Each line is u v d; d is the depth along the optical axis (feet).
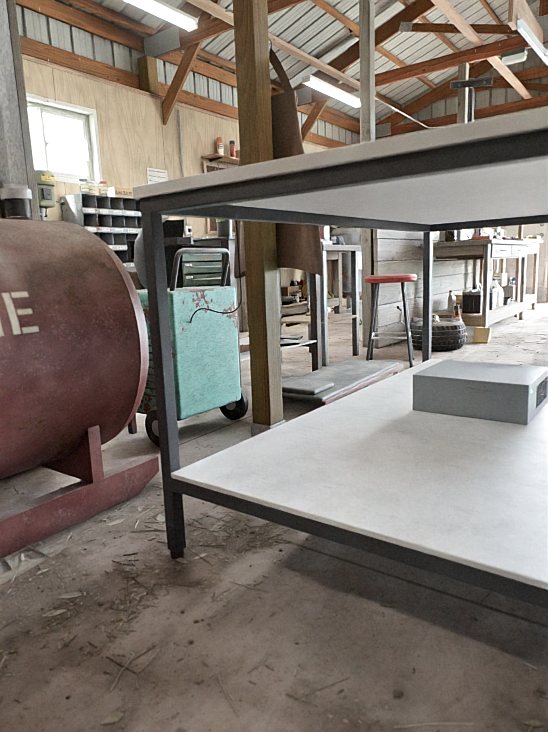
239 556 4.371
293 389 8.444
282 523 3.591
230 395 7.826
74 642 3.439
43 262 4.629
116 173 16.869
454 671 3.064
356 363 10.812
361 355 13.607
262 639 3.389
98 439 5.182
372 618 3.544
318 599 3.768
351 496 3.656
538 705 2.814
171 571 4.196
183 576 4.121
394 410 5.720
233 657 3.244
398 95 28.553
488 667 3.085
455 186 4.011
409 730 2.694
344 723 2.750
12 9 6.518
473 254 15.505
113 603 3.814
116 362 4.981
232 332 7.764
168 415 4.155
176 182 3.626
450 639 3.321
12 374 4.182
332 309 27.786
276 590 3.892
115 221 16.188
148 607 3.761
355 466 4.191
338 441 4.797
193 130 19.424
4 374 4.130
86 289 4.806
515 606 3.609
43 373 4.395
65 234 5.122
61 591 3.997
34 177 6.877
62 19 15.637
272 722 2.774
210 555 4.405
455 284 19.468
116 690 3.030
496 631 3.376
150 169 17.934
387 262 14.580
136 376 5.228
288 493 3.746
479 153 2.483
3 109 6.804
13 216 5.294
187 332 7.024
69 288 4.679
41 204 13.211
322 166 2.955
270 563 4.248
